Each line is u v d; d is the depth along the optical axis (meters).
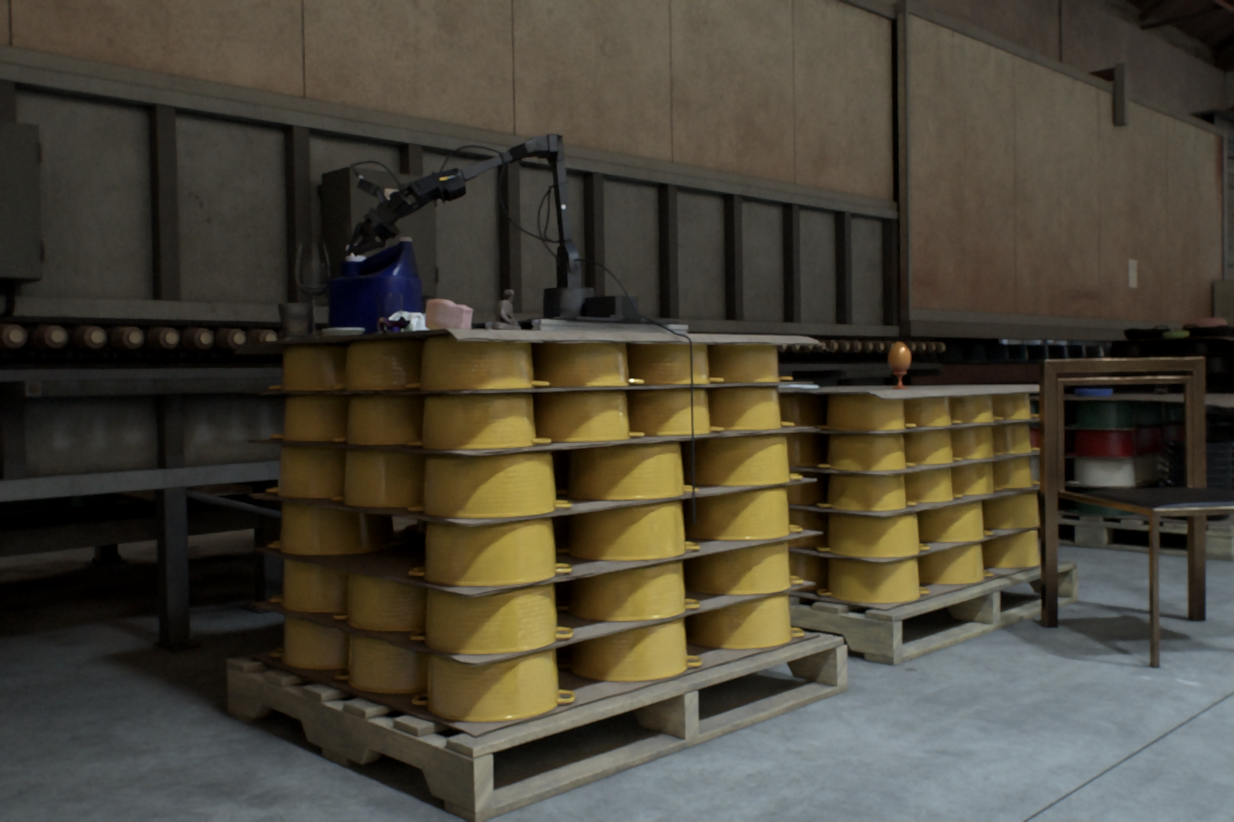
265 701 2.668
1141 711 2.716
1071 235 7.854
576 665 2.584
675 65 5.162
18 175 3.044
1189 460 3.648
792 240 5.739
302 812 2.169
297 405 2.679
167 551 3.508
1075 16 16.557
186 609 3.551
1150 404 5.479
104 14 3.403
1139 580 4.393
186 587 3.551
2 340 2.891
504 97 4.471
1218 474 4.934
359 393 2.422
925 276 6.514
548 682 2.308
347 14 3.980
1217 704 2.762
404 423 2.456
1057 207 7.700
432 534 2.288
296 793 2.270
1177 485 5.016
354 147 4.042
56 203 3.344
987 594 3.593
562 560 2.535
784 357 5.640
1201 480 3.654
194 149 3.634
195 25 3.598
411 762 2.240
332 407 2.666
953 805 2.148
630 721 2.707
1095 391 5.700
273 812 2.172
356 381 2.475
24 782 2.360
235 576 4.841
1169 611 3.825
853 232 6.222
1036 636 3.499
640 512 2.516
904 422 3.395
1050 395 3.594
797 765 2.382
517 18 4.515
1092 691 2.891
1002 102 7.148
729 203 5.433
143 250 3.522
